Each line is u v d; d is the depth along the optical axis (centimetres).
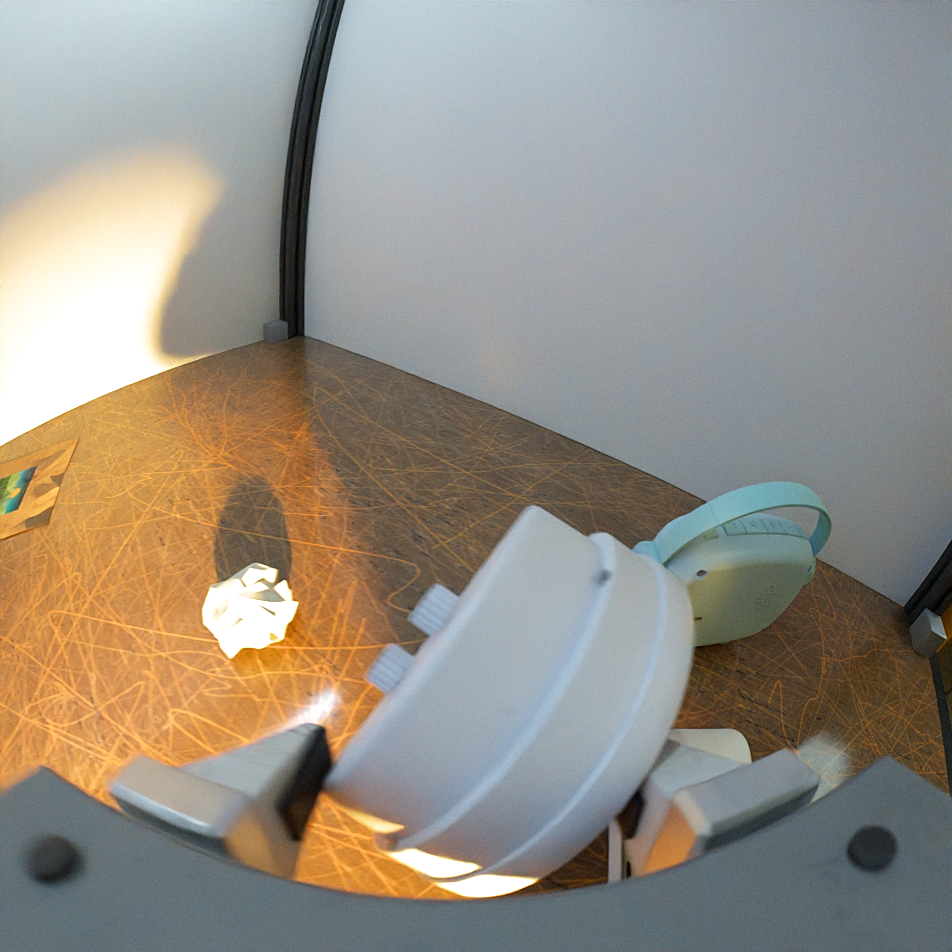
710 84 23.2
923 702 17.9
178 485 33.9
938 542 24.9
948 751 12.6
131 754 13.1
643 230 36.2
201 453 39.0
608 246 39.2
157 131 32.8
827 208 23.1
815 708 20.8
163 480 34.1
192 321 58.4
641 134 30.8
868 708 19.4
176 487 33.6
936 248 16.3
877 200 18.8
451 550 33.0
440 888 12.2
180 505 31.7
